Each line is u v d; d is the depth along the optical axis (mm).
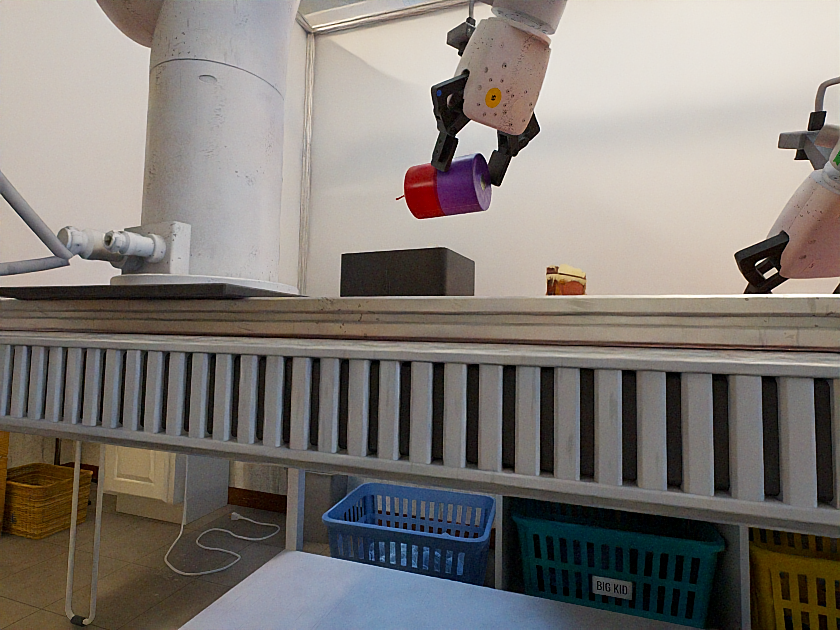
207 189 300
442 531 1766
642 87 1172
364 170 1403
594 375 148
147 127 318
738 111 1101
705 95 1126
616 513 1720
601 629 1006
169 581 1580
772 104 1080
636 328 182
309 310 229
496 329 199
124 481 2043
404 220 1351
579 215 1199
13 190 223
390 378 168
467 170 535
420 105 1359
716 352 163
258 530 1999
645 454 141
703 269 1103
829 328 163
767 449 134
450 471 158
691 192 1121
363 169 1404
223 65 308
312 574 1209
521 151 1257
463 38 573
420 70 1366
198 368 196
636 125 1170
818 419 131
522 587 1425
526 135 581
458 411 160
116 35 852
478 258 1275
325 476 1884
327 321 226
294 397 180
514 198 1255
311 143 1468
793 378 131
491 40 481
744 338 171
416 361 166
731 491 135
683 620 1205
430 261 967
